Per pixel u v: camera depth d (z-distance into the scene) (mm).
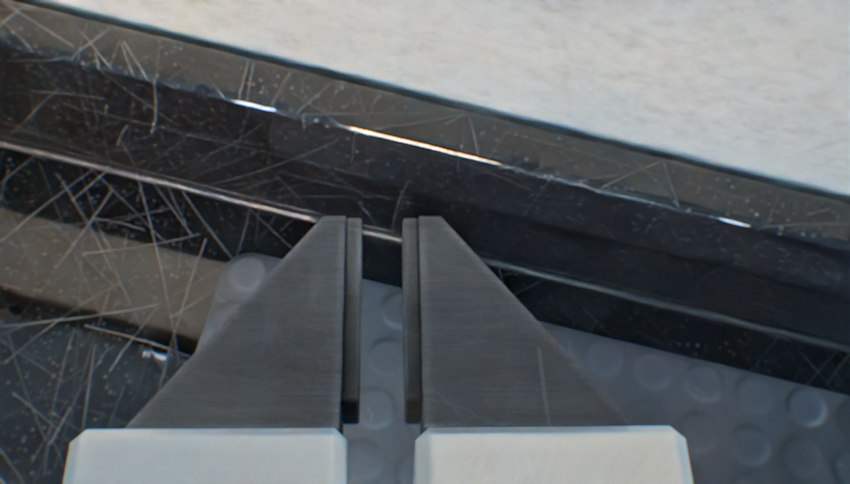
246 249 461
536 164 392
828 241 391
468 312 132
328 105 394
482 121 397
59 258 452
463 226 444
